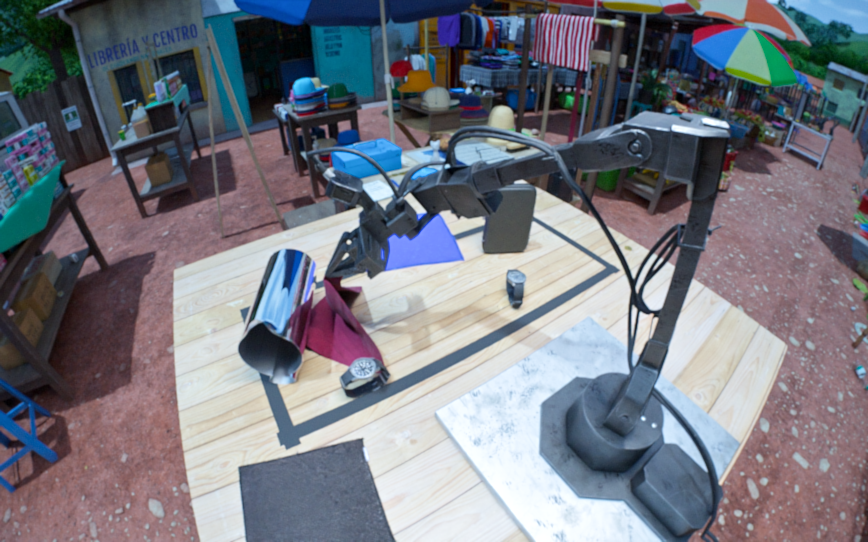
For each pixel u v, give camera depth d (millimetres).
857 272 1966
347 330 677
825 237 2482
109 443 1222
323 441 496
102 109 4048
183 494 1098
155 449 1237
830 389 1189
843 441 939
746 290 1911
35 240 1408
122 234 2778
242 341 542
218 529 376
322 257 874
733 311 660
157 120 2622
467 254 866
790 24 2861
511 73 4987
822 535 671
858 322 1512
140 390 1474
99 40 3486
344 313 597
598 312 691
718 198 3078
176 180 3092
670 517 321
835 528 662
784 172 4106
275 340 620
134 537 922
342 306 584
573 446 436
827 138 4148
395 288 773
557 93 6452
